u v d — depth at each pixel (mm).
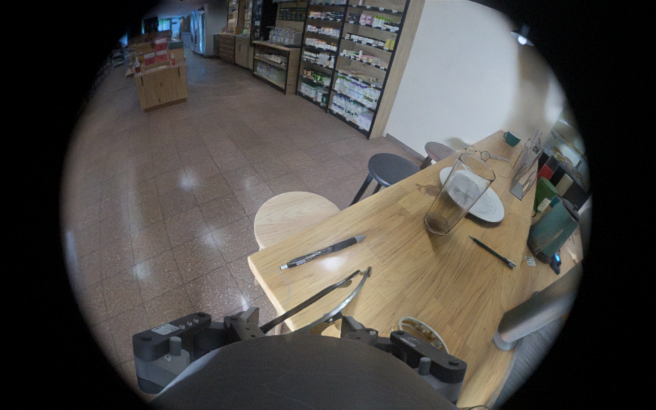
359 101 2787
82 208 1321
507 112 1660
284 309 249
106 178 1636
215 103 3113
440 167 564
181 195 1682
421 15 1831
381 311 265
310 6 2629
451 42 1765
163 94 2709
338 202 1932
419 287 297
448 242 370
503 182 601
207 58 6022
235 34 4541
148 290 1087
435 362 73
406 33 1930
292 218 760
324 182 2094
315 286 278
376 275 303
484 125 1921
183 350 72
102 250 1150
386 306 271
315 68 3538
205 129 2491
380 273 306
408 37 1990
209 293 1188
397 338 107
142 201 1550
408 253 339
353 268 306
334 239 336
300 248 315
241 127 2625
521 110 1529
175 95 2864
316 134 2758
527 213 504
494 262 352
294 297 262
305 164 2251
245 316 124
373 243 343
